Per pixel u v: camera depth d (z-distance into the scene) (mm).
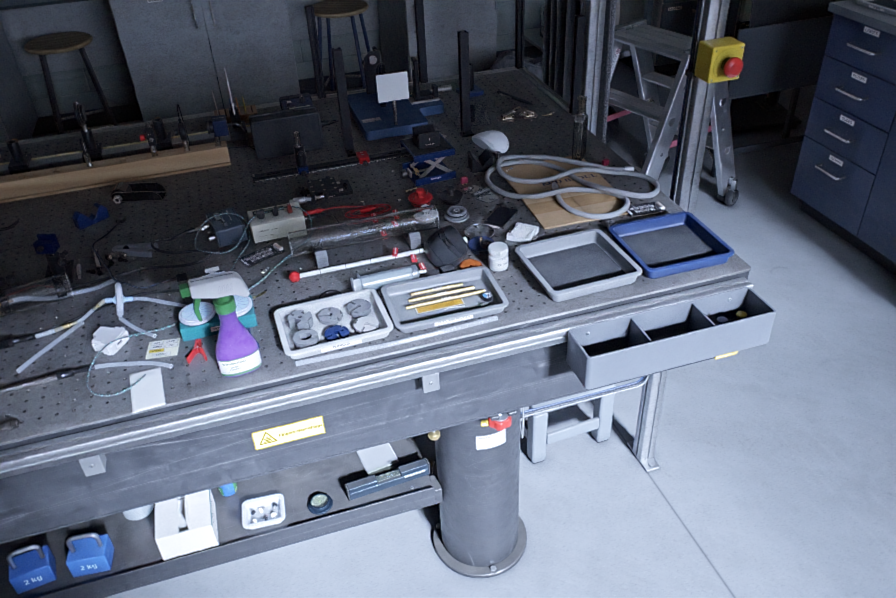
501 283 1440
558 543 2026
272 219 1583
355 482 1827
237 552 1750
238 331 1212
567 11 2457
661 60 4638
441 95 2233
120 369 1278
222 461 1306
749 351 2627
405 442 1978
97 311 1416
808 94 4467
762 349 2633
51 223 1696
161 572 1709
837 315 2770
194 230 1602
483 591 1919
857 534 2014
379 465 1915
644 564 1965
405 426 1396
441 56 4154
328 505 1813
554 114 2087
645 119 3511
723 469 2209
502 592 1915
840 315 2770
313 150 1939
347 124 1892
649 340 1318
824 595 1875
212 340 1332
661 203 1665
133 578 1692
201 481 1317
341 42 4662
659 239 1538
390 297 1411
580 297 1395
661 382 2067
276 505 1813
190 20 3668
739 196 3512
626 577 1936
